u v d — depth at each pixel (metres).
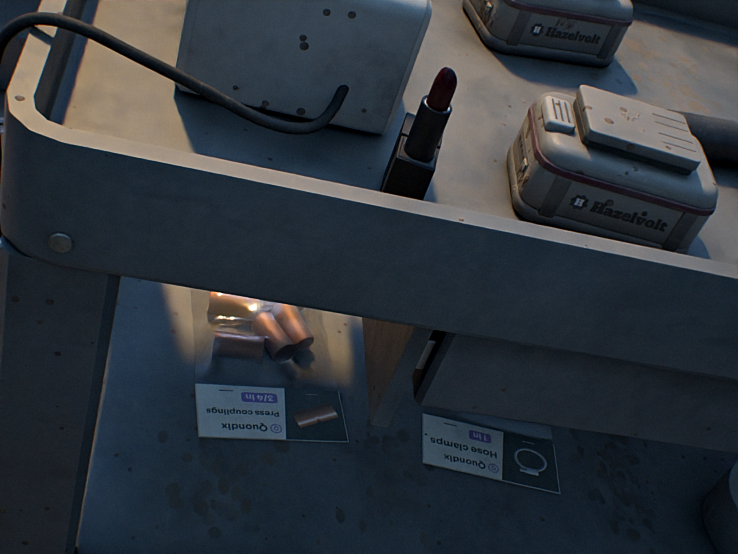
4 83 1.573
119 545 0.713
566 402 0.622
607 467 0.920
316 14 0.530
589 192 0.557
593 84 0.735
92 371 0.532
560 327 0.528
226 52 0.542
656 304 0.521
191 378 0.846
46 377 0.533
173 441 0.793
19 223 0.462
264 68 0.550
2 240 0.479
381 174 0.565
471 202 0.572
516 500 0.857
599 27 0.730
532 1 0.700
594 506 0.879
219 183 0.448
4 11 1.564
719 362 0.557
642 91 0.752
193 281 0.488
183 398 0.828
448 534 0.809
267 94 0.562
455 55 0.702
